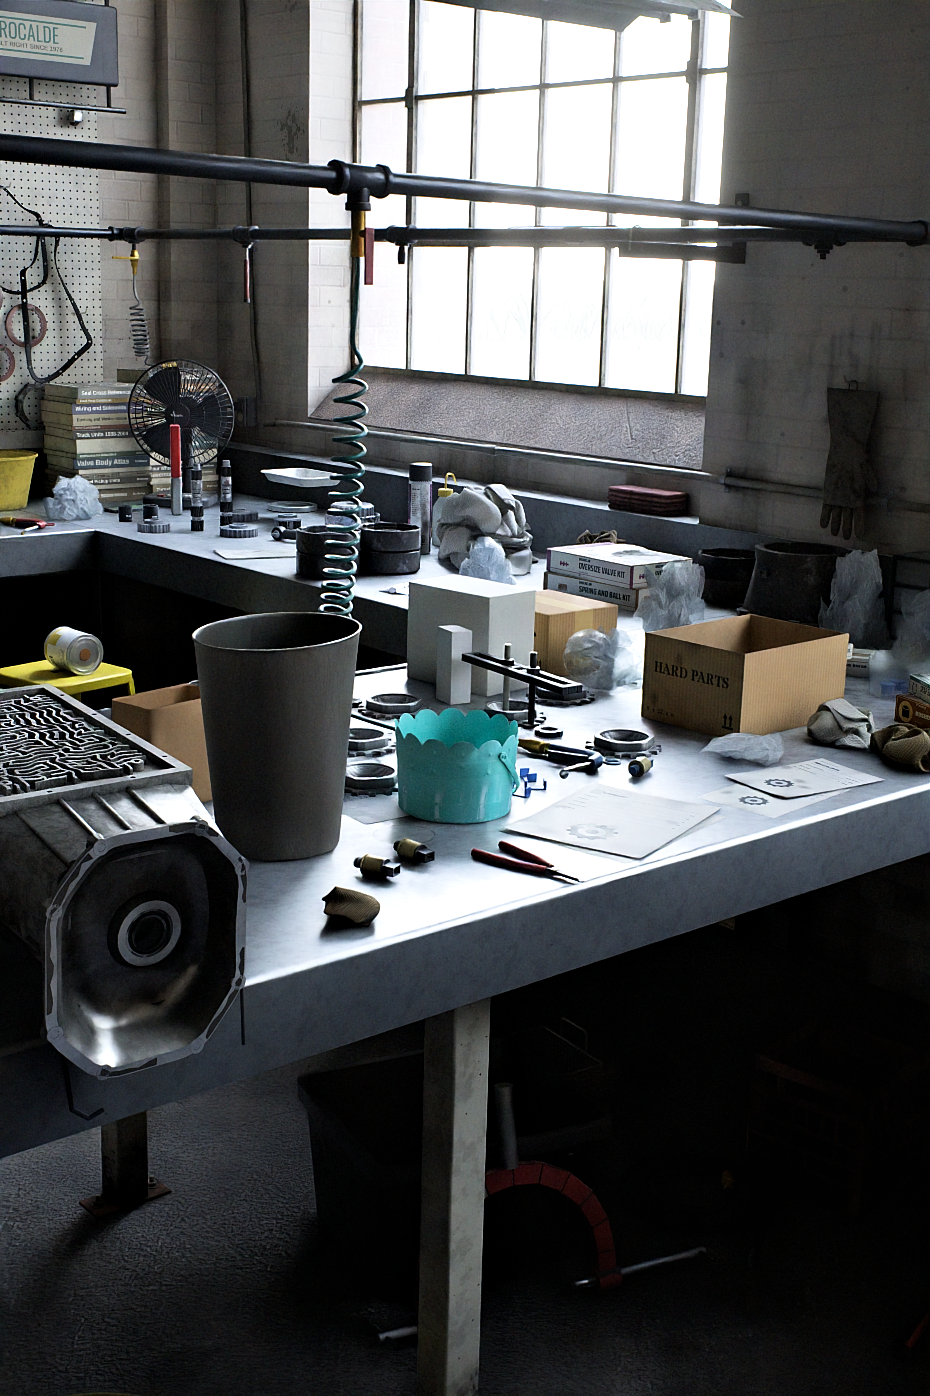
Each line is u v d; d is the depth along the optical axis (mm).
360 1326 2808
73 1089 1771
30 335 5766
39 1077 1741
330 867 2260
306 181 2419
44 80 5618
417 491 4777
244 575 4543
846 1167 3166
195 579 4733
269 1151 3359
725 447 4369
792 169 4092
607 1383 2681
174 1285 2907
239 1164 3307
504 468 5163
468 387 5479
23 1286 2892
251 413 6100
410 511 4802
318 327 5837
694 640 3150
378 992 2026
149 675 6436
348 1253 2995
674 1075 3730
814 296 4095
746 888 2457
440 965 2084
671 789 2652
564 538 4832
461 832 2418
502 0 2958
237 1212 3138
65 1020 1680
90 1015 1737
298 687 2199
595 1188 3256
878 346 3978
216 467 6015
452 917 2096
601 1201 3211
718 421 4374
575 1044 3592
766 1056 3251
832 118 3986
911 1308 2901
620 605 4105
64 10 5485
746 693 2922
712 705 2966
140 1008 1778
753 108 4154
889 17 3835
